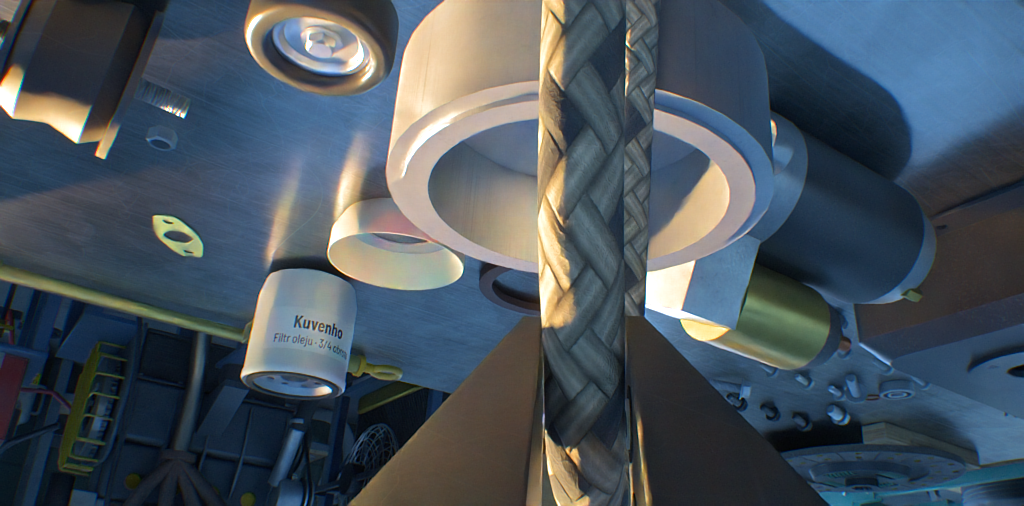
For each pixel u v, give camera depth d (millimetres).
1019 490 4109
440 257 607
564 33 92
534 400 86
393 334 779
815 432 994
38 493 3677
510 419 83
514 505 71
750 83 237
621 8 95
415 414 2430
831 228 416
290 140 490
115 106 364
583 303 91
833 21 374
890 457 965
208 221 591
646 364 92
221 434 2096
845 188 417
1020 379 564
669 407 84
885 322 554
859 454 961
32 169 539
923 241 451
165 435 2030
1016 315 490
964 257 521
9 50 341
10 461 3651
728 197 259
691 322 431
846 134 451
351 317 653
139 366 2065
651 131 198
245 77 438
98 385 2054
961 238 526
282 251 628
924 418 916
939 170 477
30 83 346
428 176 254
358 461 2647
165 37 413
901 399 860
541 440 97
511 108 220
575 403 96
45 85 349
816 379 820
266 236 607
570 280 90
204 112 469
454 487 73
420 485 73
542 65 94
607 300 92
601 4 92
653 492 72
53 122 368
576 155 89
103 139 366
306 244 615
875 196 431
